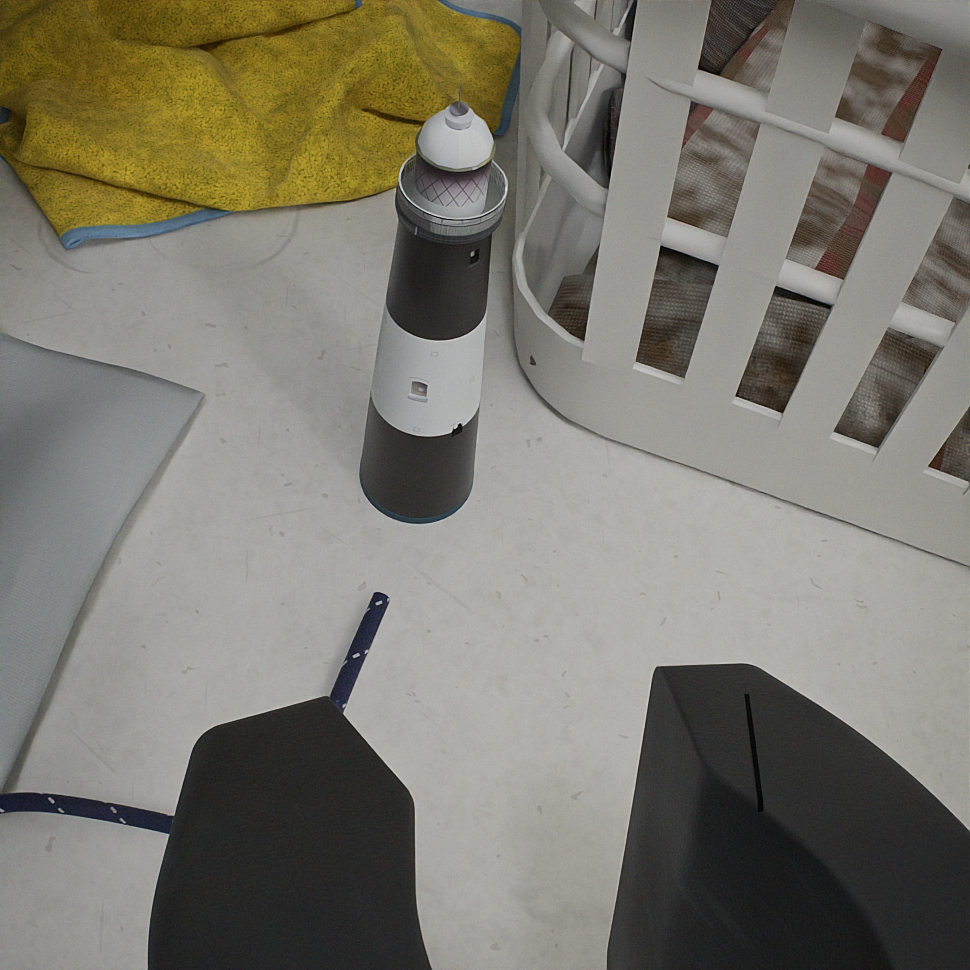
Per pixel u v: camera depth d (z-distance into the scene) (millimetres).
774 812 123
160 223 465
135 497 390
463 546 409
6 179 475
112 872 340
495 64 535
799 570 418
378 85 487
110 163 457
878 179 503
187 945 105
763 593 412
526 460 429
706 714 142
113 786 354
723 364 374
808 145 291
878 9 236
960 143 272
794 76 274
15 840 341
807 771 130
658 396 400
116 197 467
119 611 384
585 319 424
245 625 386
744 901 129
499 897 350
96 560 376
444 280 324
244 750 136
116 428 401
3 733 342
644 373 392
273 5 516
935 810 122
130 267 456
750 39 526
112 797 352
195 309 449
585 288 432
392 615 394
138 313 445
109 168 457
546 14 300
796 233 449
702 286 416
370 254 470
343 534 407
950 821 120
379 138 496
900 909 108
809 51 267
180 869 115
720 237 336
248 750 136
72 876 338
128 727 364
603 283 361
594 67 465
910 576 421
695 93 289
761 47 526
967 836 118
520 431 435
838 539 426
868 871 113
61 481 383
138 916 334
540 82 363
